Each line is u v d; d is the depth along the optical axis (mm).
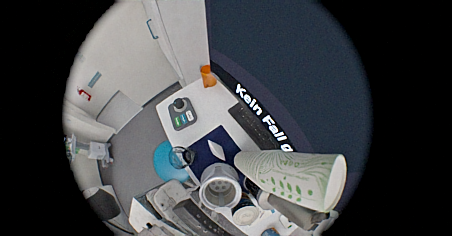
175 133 372
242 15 65
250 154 203
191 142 359
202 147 352
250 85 152
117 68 535
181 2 149
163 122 390
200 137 367
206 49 451
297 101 86
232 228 629
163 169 508
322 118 61
